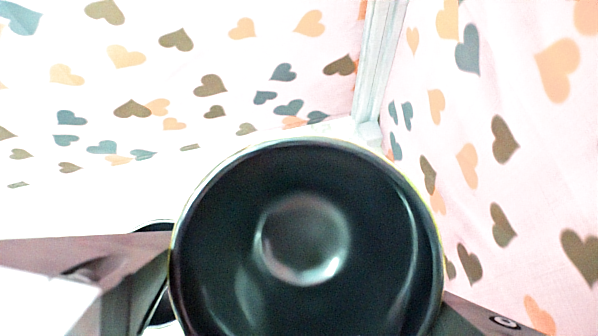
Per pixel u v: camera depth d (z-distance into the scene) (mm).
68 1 207
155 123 323
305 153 113
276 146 106
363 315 131
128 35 236
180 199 353
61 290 64
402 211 114
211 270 125
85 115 294
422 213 105
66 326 57
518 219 171
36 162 336
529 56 141
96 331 68
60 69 248
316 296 150
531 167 154
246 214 146
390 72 296
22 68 240
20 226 350
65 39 228
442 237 264
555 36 127
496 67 163
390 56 279
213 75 286
